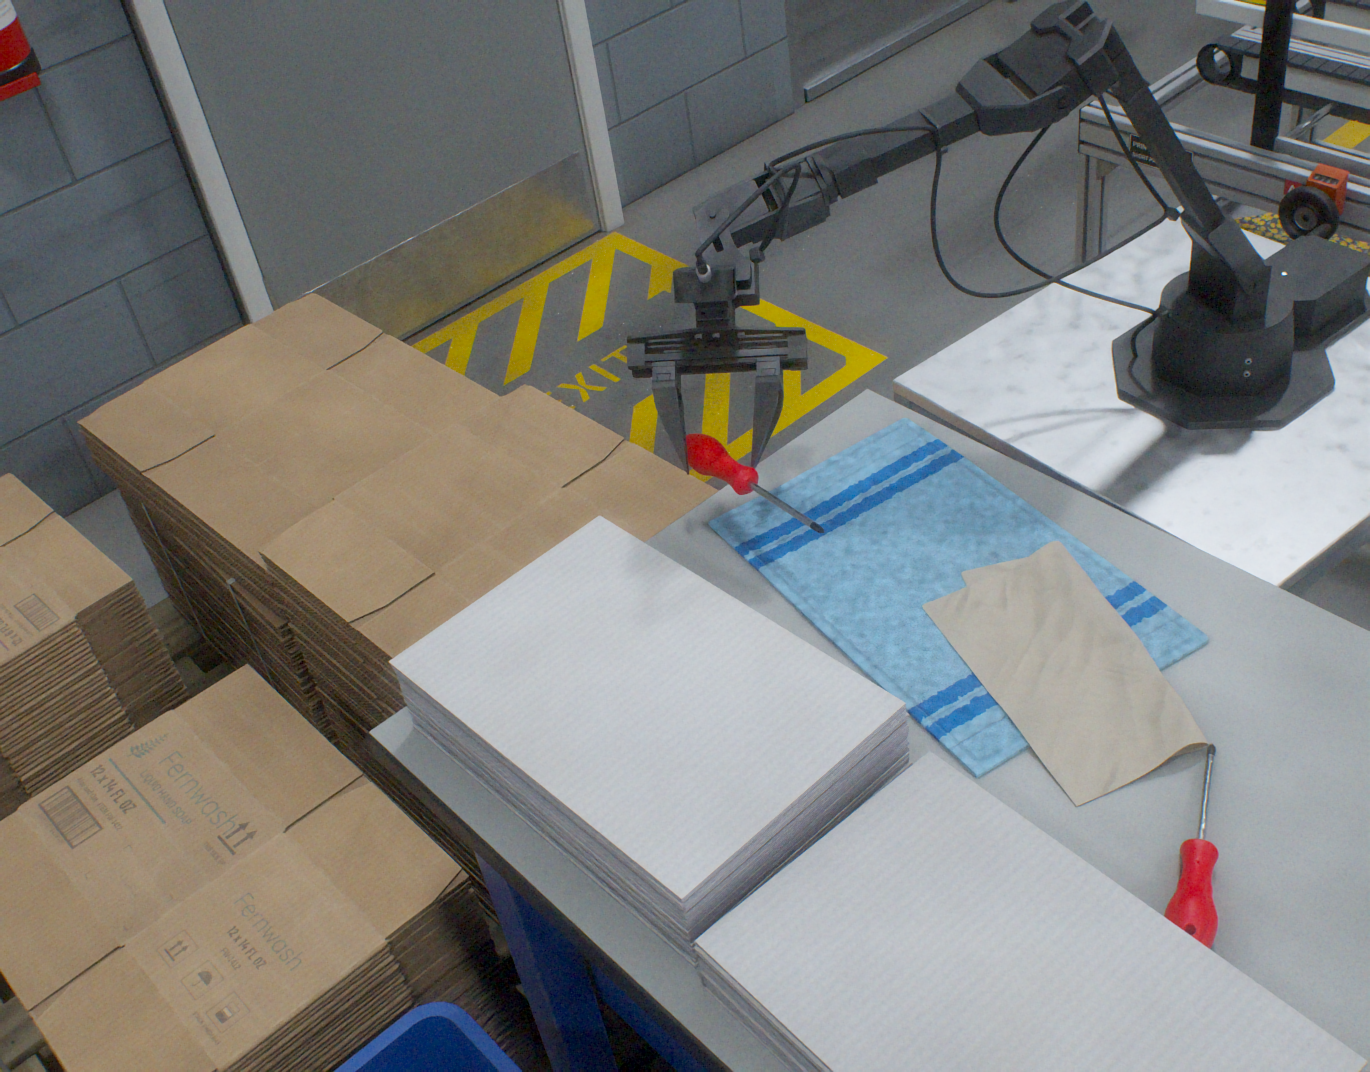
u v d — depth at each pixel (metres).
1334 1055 0.875
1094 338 1.622
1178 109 3.683
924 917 0.982
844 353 3.100
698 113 3.726
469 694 1.153
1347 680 1.149
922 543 1.324
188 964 1.551
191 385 2.323
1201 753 1.116
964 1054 0.906
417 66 3.097
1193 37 3.962
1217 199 2.942
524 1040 1.787
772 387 1.259
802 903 1.002
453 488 1.911
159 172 2.873
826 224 3.500
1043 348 1.621
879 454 1.425
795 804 1.040
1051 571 1.256
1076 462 1.473
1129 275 1.703
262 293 3.060
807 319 3.214
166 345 3.031
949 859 1.013
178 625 2.528
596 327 3.302
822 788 1.053
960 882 0.998
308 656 1.978
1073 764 1.122
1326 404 1.487
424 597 1.763
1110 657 1.188
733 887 1.027
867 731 1.072
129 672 2.004
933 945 0.965
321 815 1.678
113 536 2.972
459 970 1.646
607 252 3.539
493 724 1.126
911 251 3.362
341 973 1.517
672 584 1.215
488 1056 1.347
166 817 1.706
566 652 1.173
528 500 1.872
